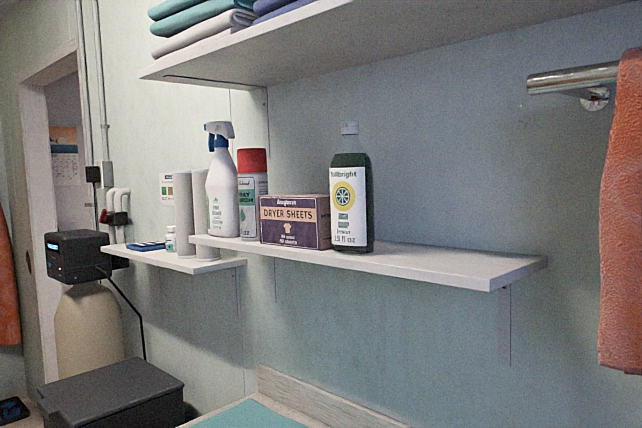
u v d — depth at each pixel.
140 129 1.742
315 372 1.185
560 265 0.753
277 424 1.153
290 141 1.174
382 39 0.803
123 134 1.848
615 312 0.508
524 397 0.814
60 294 2.981
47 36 2.368
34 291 2.926
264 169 1.034
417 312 0.953
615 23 0.671
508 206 0.803
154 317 1.801
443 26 0.740
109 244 1.741
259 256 1.305
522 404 0.817
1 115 3.153
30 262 2.972
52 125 3.393
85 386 1.547
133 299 1.923
